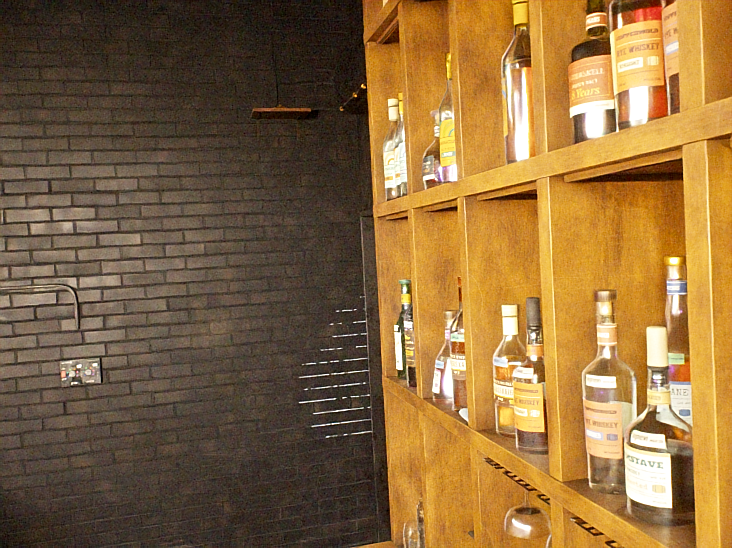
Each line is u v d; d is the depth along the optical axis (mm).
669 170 1084
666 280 1138
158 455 3514
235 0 3559
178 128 3500
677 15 773
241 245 3598
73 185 3377
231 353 3598
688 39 759
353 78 2971
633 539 912
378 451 3801
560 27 1075
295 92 3653
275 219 3641
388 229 2078
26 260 3329
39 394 3359
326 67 3693
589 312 1101
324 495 3749
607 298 1033
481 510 1433
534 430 1238
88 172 3393
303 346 3698
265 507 3667
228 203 3576
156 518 3519
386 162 2012
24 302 3331
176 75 3493
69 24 3356
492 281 1427
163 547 3532
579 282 1095
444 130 1557
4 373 3317
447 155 1555
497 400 1383
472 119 1408
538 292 1456
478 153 1413
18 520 3348
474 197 1412
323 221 3711
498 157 1425
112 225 3429
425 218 1747
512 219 1436
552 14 1071
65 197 3369
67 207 3374
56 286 3349
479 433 1404
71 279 3385
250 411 3631
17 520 3347
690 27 755
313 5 3668
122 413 3463
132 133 3443
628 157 876
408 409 2109
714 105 726
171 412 3525
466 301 1428
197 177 3531
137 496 3493
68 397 3395
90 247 3406
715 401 757
